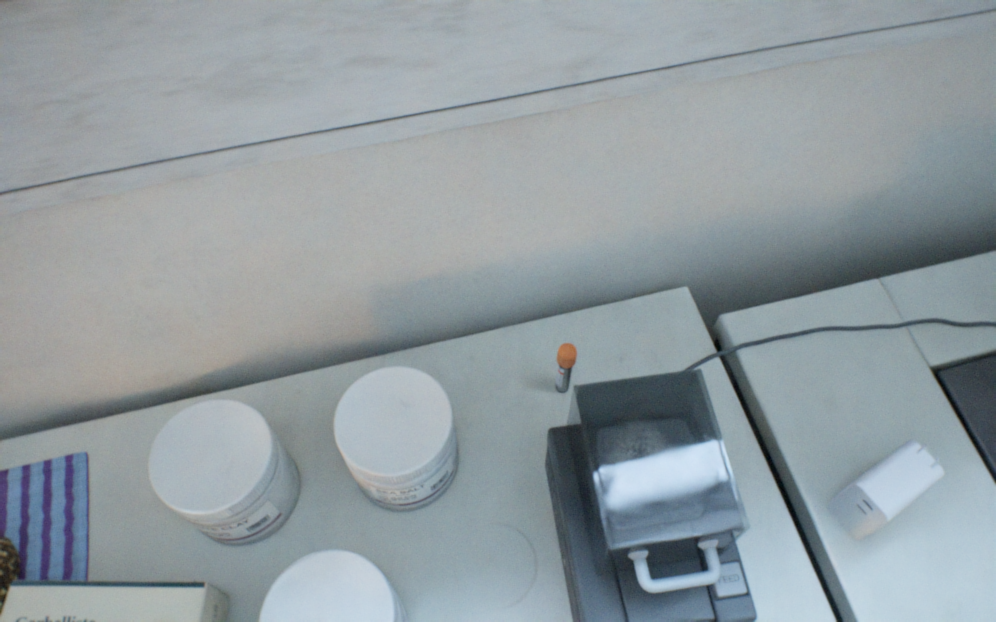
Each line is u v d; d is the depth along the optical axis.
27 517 0.661
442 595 0.634
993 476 0.693
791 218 0.765
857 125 0.659
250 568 0.643
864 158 0.706
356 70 0.417
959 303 0.777
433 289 0.707
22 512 0.663
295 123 0.438
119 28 0.360
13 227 0.509
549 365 0.739
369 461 0.587
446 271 0.687
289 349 0.732
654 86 0.488
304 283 0.648
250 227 0.571
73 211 0.512
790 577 0.643
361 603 0.537
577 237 0.695
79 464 0.685
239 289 0.632
